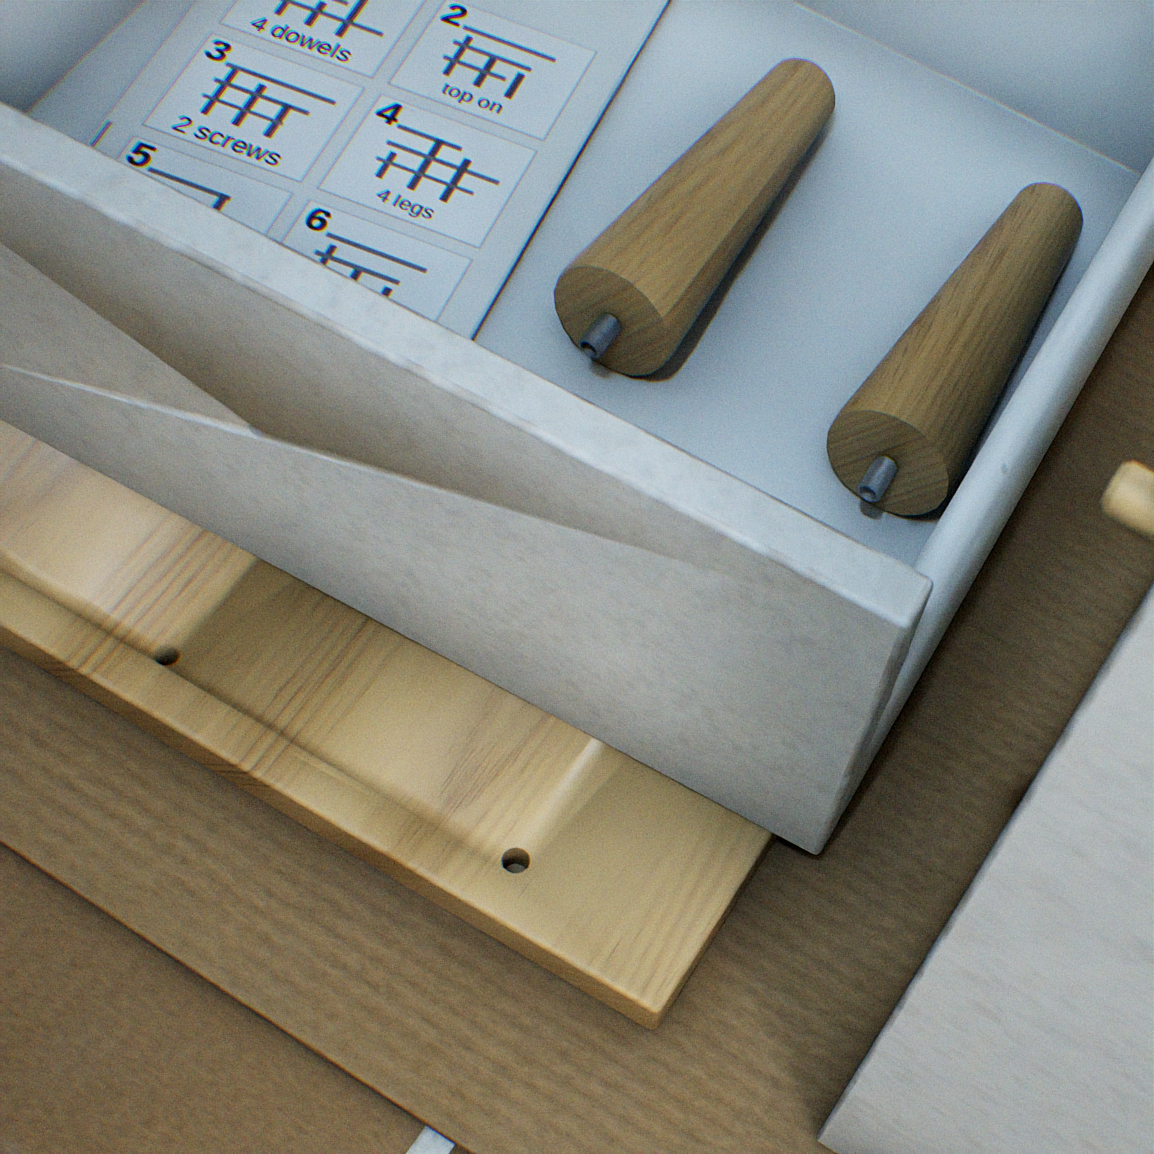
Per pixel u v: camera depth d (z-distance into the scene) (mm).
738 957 529
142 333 458
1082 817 301
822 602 416
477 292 581
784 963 531
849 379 595
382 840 506
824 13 663
